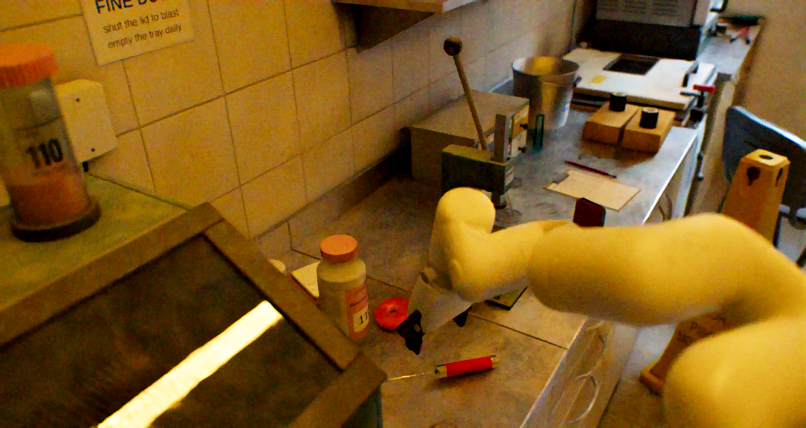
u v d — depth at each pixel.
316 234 1.573
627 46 2.898
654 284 0.476
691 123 2.334
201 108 1.183
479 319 1.266
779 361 0.412
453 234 0.752
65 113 0.910
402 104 1.797
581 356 1.435
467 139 1.648
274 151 1.388
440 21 1.857
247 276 0.717
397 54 1.707
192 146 1.189
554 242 0.588
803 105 3.627
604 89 2.344
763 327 0.445
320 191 1.571
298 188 1.494
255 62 1.270
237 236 0.744
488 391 1.093
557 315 1.271
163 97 1.105
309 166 1.507
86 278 0.631
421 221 1.618
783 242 3.117
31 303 0.593
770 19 3.527
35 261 0.679
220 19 1.166
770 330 0.439
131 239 0.689
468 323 1.256
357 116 1.623
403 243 1.526
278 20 1.294
